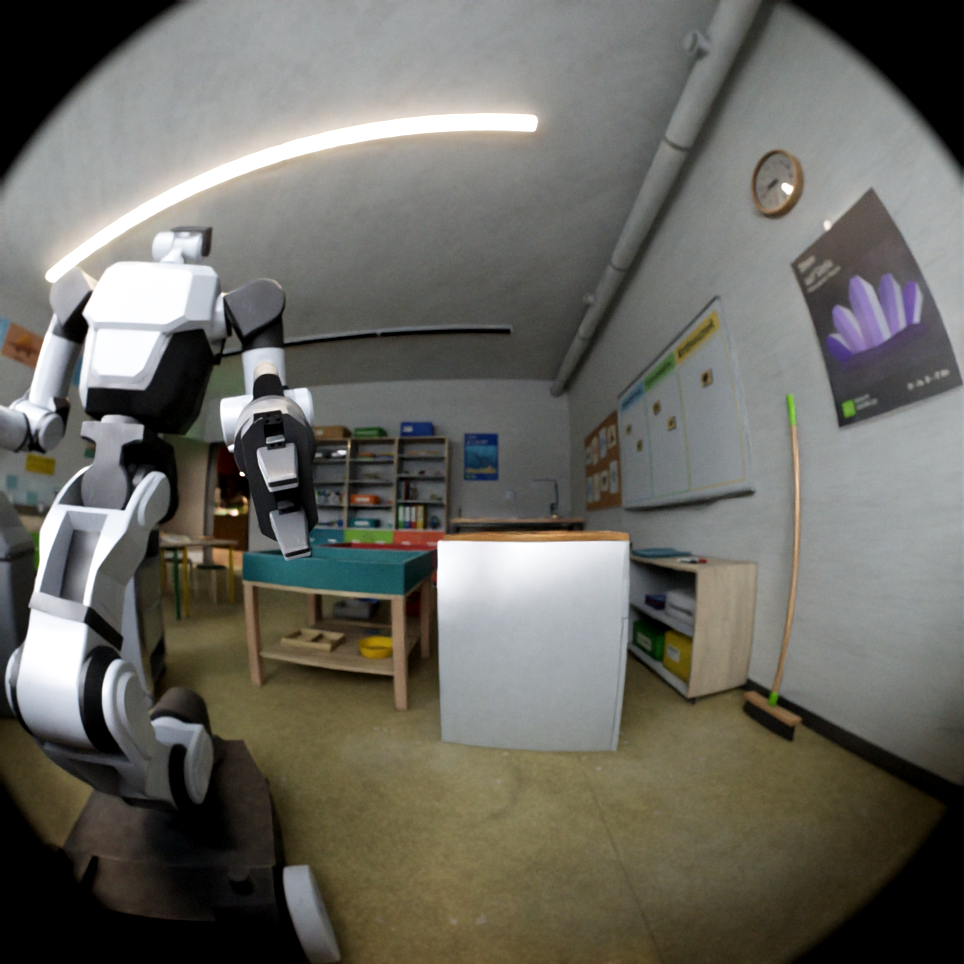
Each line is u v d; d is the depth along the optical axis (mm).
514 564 1105
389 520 4895
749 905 240
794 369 1004
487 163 1625
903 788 274
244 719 992
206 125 937
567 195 1858
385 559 2028
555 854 533
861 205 476
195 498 4674
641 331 2434
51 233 958
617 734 963
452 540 1151
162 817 310
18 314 1311
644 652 1754
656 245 1974
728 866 366
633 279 2452
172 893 157
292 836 511
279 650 1398
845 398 766
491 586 1110
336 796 706
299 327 3432
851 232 561
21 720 111
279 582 1347
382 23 665
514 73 999
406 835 595
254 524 4908
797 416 1017
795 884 232
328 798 690
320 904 311
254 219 1810
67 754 159
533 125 1285
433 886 437
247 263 2260
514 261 2602
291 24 546
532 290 3003
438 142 1454
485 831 627
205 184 1307
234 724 939
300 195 1707
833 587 813
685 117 968
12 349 1350
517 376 5035
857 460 739
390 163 1580
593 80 990
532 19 680
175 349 422
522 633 1073
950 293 296
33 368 1695
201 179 1260
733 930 199
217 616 2209
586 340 3449
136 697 261
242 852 321
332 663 1347
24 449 296
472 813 698
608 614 1031
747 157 893
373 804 700
